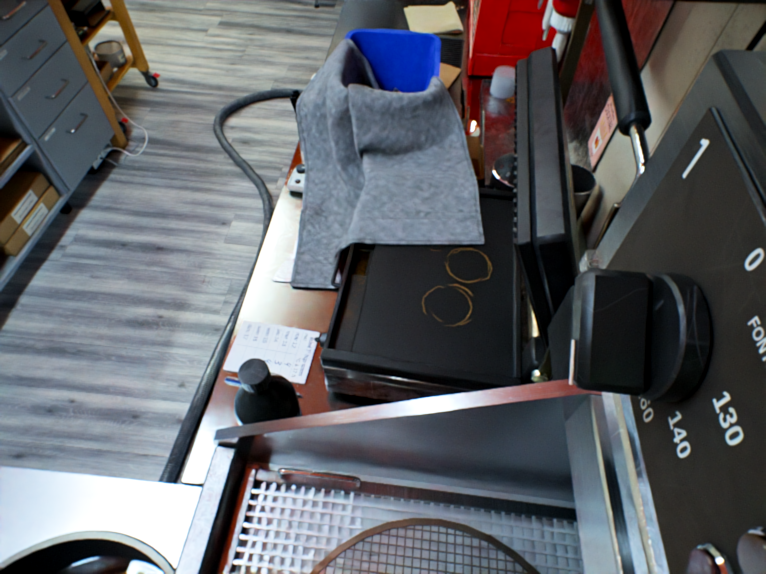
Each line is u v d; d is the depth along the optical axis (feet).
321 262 3.306
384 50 3.905
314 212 3.537
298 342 2.944
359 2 5.632
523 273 1.817
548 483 1.585
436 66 3.534
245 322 3.022
